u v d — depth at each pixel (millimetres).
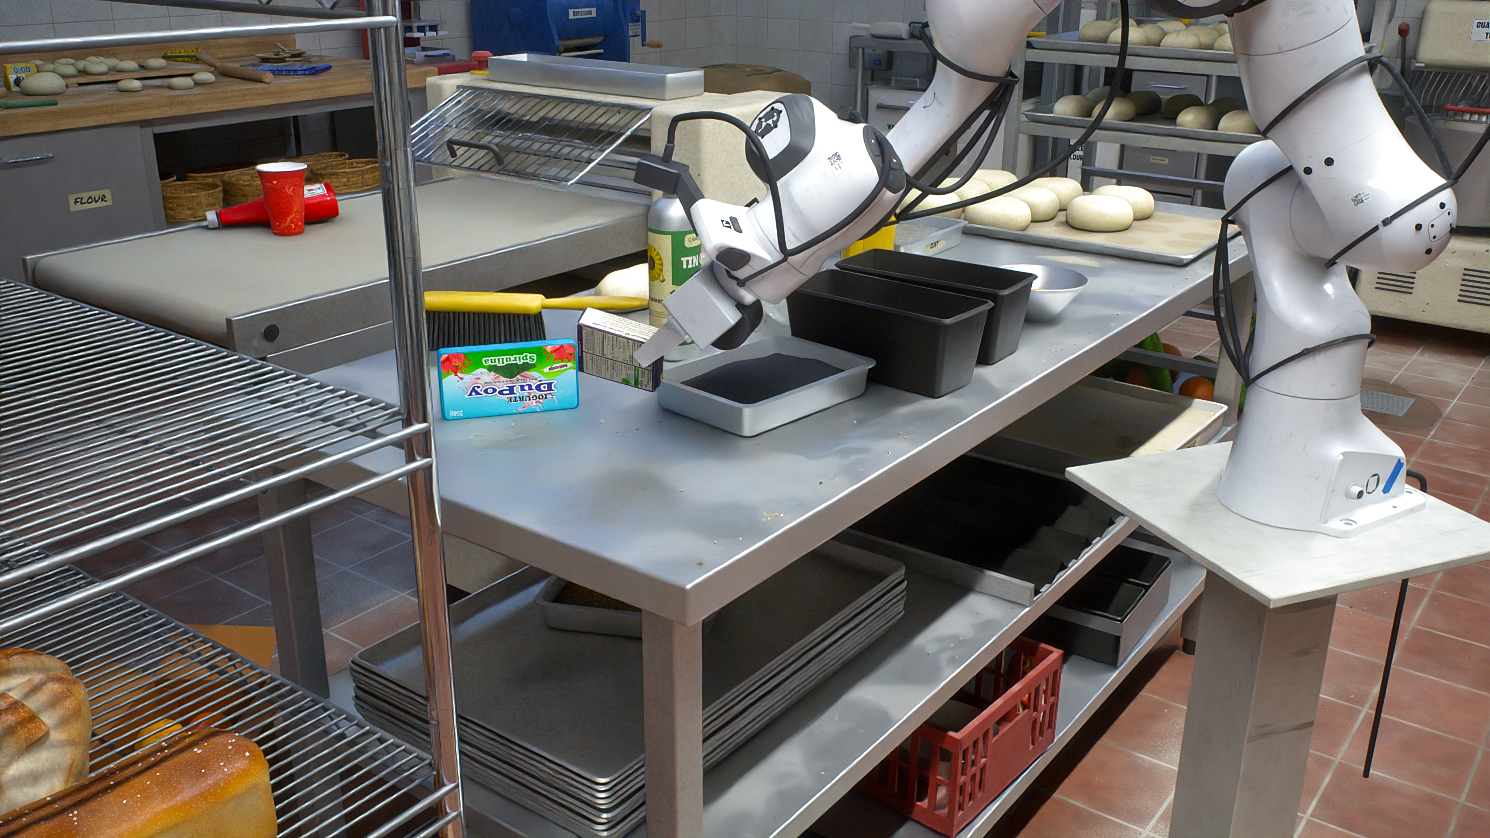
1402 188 1235
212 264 1997
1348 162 1252
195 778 1028
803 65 6767
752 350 1595
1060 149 3249
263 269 1972
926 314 1609
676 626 1168
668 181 1276
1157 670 2646
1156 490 1495
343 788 2267
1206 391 2863
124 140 3736
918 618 1821
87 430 1038
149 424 3853
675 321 1274
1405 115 5195
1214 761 1555
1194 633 2679
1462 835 2178
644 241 2350
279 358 1790
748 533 1194
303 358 1821
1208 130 2604
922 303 1610
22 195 3545
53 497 921
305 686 1591
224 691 2217
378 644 1568
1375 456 1411
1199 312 3102
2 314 1333
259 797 1067
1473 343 4711
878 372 1567
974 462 2286
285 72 4267
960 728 2073
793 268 1260
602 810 1343
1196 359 2917
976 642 1763
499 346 1448
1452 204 1246
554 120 5382
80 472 3522
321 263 2009
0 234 3521
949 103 1304
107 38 787
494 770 1432
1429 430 3904
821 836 1818
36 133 3540
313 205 2231
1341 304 1356
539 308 1659
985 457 2281
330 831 1674
